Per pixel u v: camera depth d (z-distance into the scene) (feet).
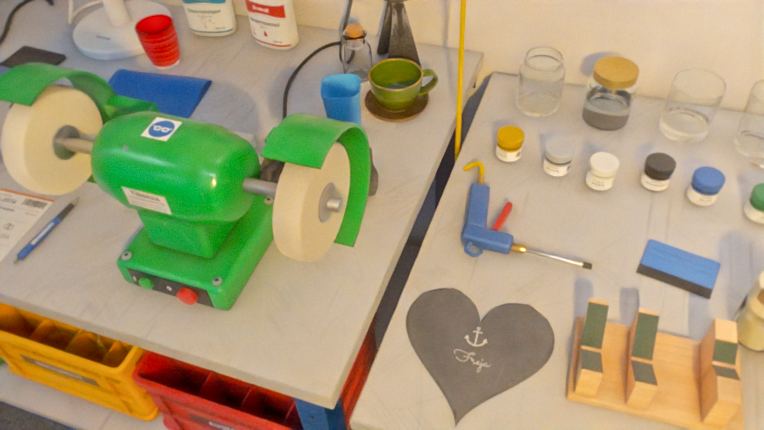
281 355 2.717
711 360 2.541
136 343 2.856
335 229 2.702
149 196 2.554
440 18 4.071
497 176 3.539
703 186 3.213
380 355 2.840
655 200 3.358
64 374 4.578
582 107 3.890
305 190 2.320
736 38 3.529
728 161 3.519
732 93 3.761
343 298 2.894
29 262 3.137
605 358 2.727
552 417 2.608
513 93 4.016
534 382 2.714
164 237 2.844
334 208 2.510
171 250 2.921
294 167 2.348
